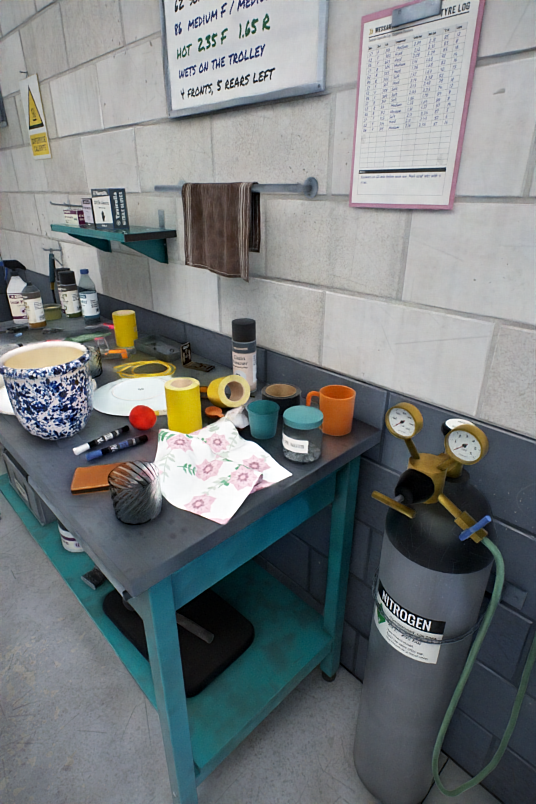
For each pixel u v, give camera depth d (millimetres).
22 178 2246
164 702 877
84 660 1515
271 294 1221
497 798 1164
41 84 1820
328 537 1348
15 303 1896
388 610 926
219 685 1223
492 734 1117
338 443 1021
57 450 1007
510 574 951
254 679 1237
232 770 1226
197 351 1565
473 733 1158
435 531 804
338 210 992
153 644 816
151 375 1356
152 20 1242
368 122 877
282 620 1403
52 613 1683
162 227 1489
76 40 1539
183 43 1171
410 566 841
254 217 1100
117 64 1413
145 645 1296
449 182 802
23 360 1058
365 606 1318
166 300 1613
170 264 1528
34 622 1649
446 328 893
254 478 860
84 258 2000
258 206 1080
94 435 1065
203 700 1188
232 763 1241
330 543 1224
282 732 1309
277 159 1072
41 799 1173
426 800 1161
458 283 850
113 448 990
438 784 984
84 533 781
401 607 889
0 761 1251
